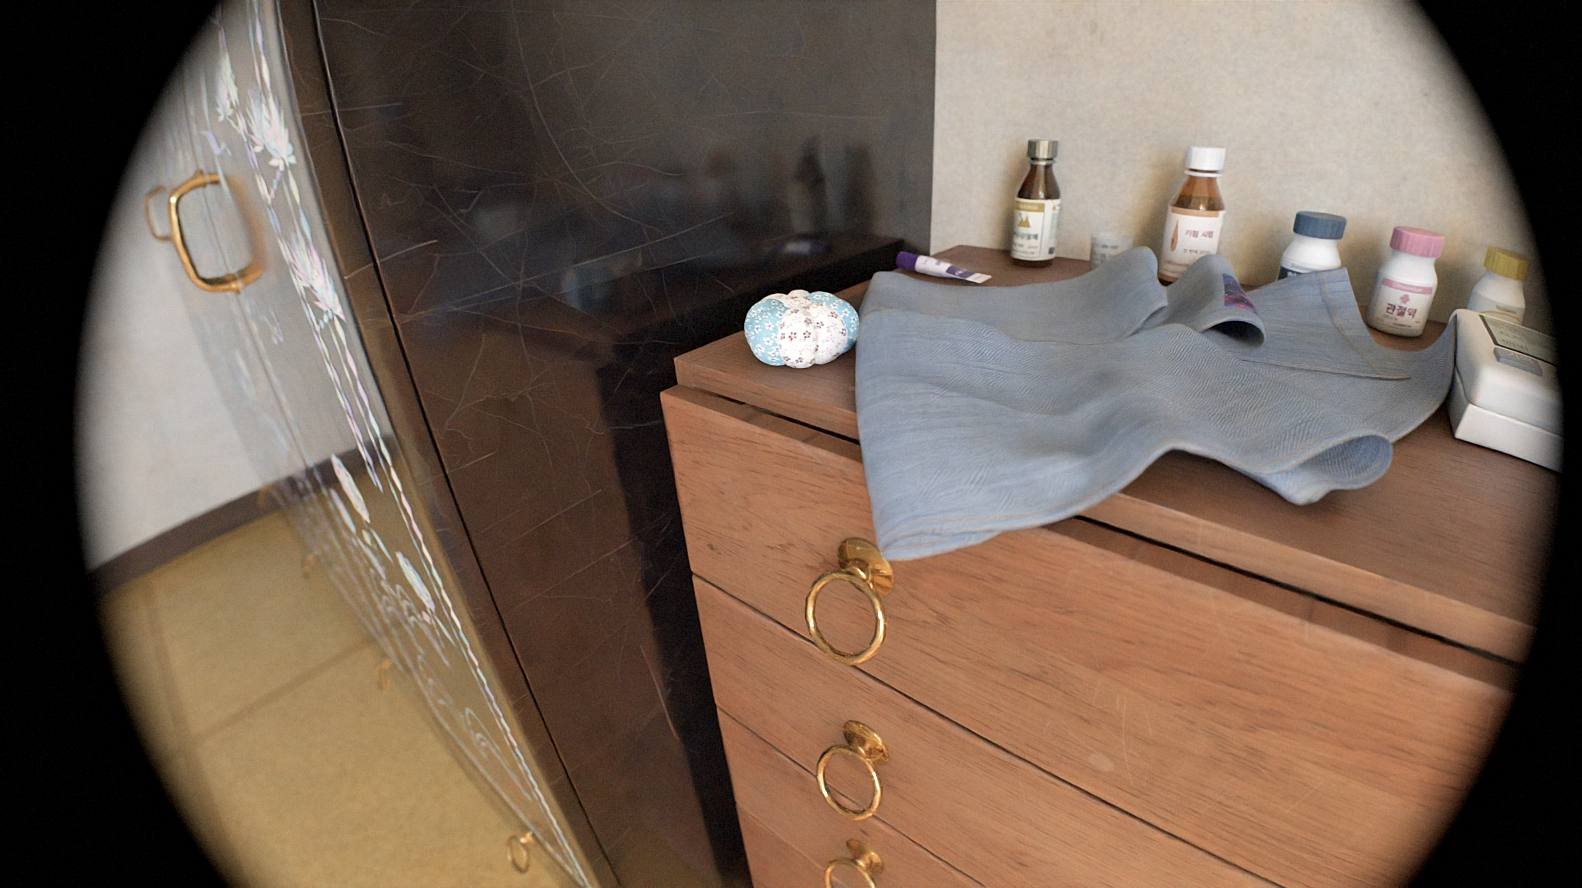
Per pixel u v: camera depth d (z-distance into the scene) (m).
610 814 0.604
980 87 0.669
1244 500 0.279
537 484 0.447
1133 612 0.286
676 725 0.649
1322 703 0.243
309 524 1.093
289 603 1.609
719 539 0.487
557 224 0.405
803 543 0.422
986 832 0.427
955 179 0.731
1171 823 0.319
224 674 1.373
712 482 0.461
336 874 0.974
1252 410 0.306
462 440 0.395
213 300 0.872
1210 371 0.352
